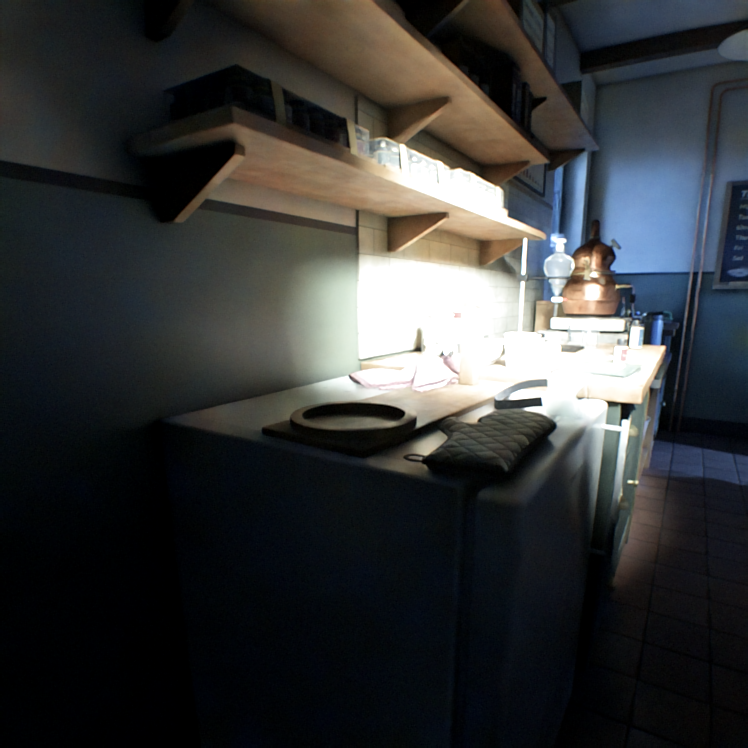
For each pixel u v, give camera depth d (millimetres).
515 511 474
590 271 1875
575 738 1002
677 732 1007
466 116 1223
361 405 774
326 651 664
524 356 1098
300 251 1000
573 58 2606
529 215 2230
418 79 1010
